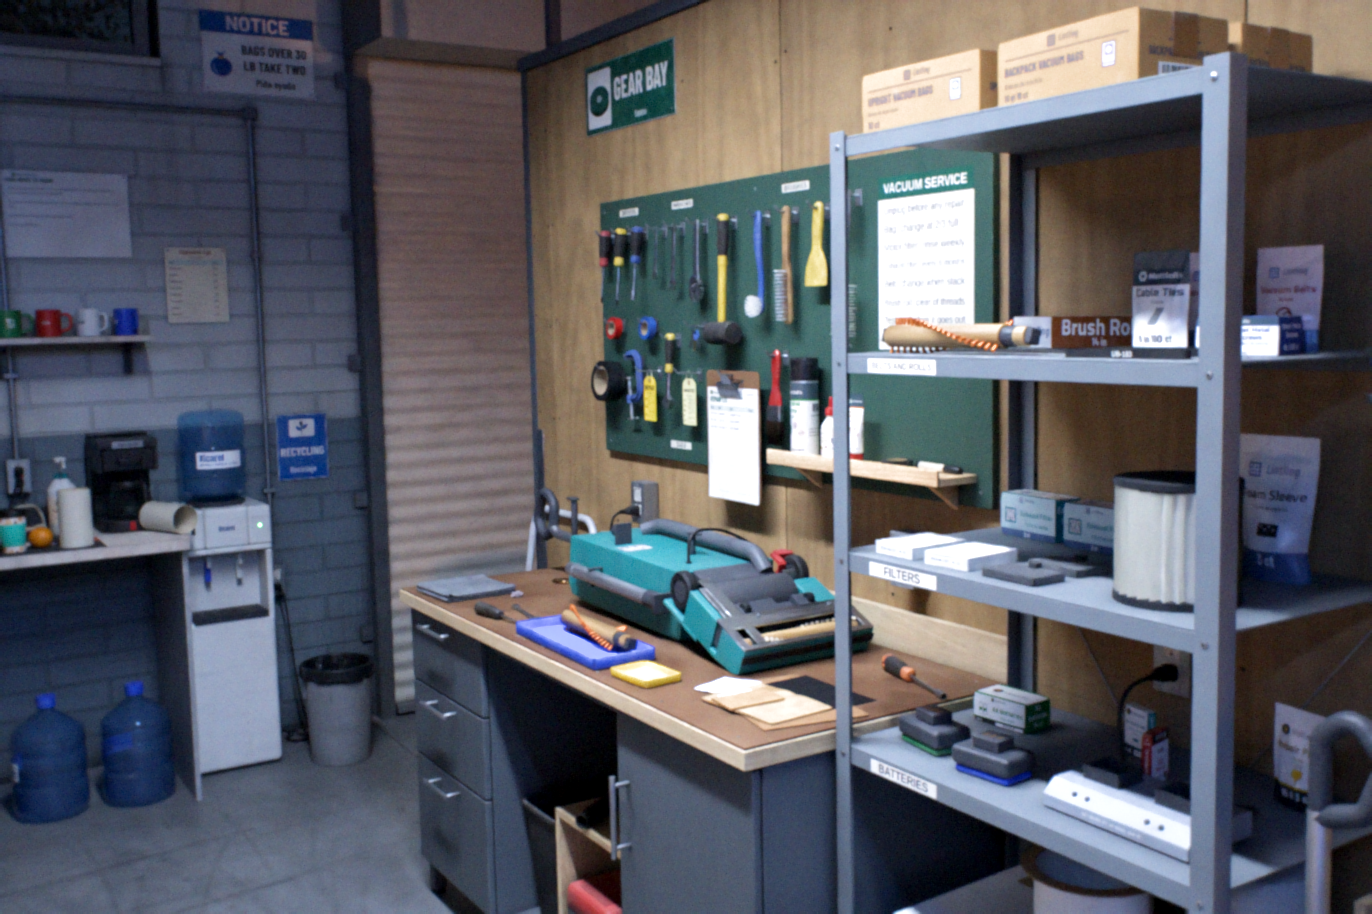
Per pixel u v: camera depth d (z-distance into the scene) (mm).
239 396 4980
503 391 5523
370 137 5099
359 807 4348
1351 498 1948
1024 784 2065
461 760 3360
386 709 5302
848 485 2265
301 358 5094
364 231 5112
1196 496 1636
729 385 3193
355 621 5287
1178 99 1818
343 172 5131
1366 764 1957
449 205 5326
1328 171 1943
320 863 3904
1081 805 1910
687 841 2427
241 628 4696
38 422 4611
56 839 4129
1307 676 2029
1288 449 1918
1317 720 1907
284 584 5072
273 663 4767
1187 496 1744
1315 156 1958
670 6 3407
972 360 1954
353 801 4404
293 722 5179
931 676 2614
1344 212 1926
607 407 3831
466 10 4895
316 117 5058
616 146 3719
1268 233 2032
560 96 3985
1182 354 1686
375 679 5325
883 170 2743
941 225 2608
